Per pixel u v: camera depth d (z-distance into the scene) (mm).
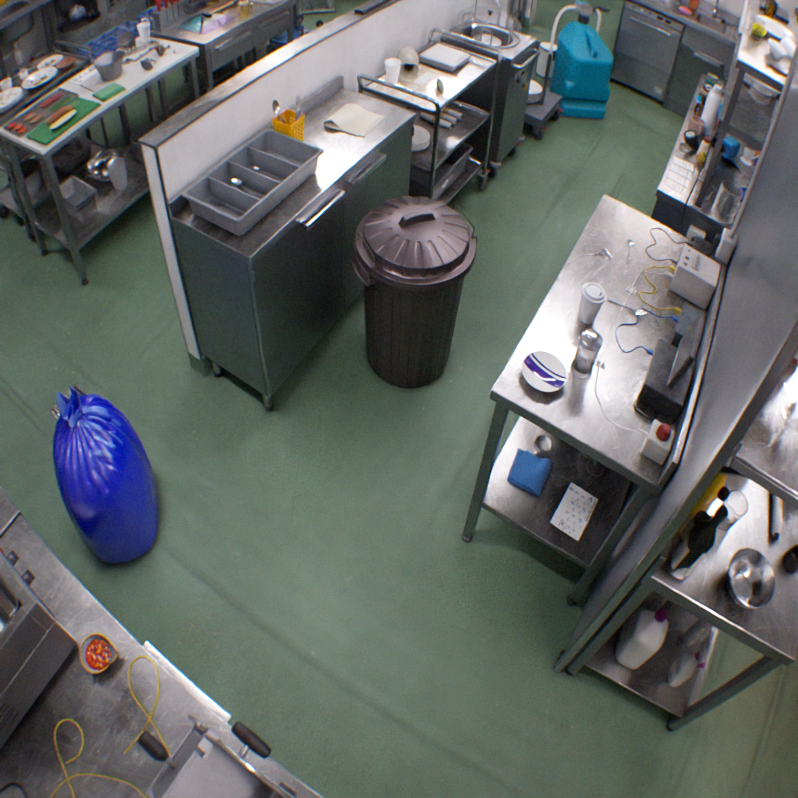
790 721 2085
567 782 2015
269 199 2278
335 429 2883
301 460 2780
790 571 1564
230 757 1086
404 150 2917
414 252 2491
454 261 2524
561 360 1969
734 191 2487
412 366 2916
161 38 3477
